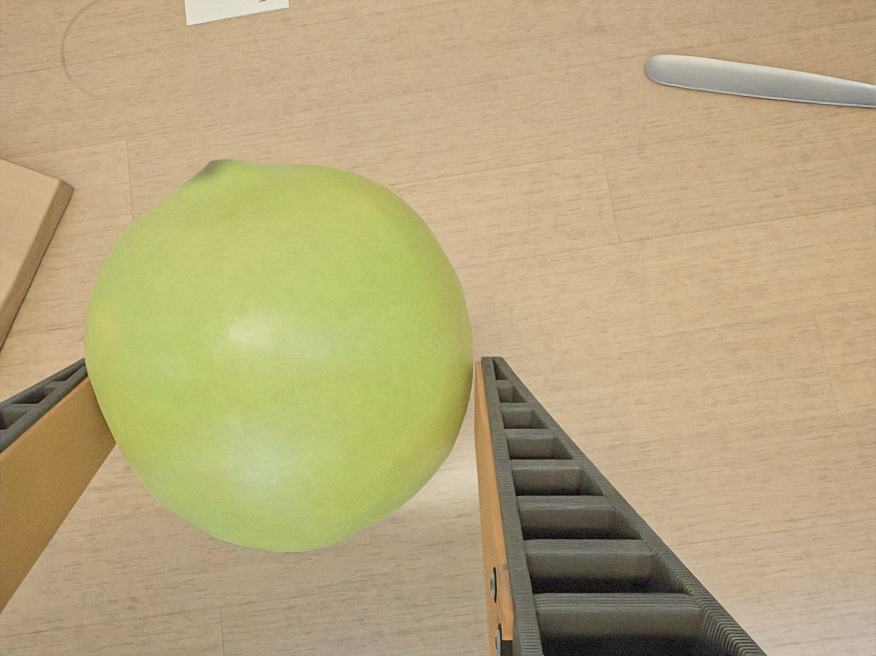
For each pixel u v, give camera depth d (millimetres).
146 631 296
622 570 79
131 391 105
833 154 311
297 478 108
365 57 332
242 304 100
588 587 80
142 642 295
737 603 283
